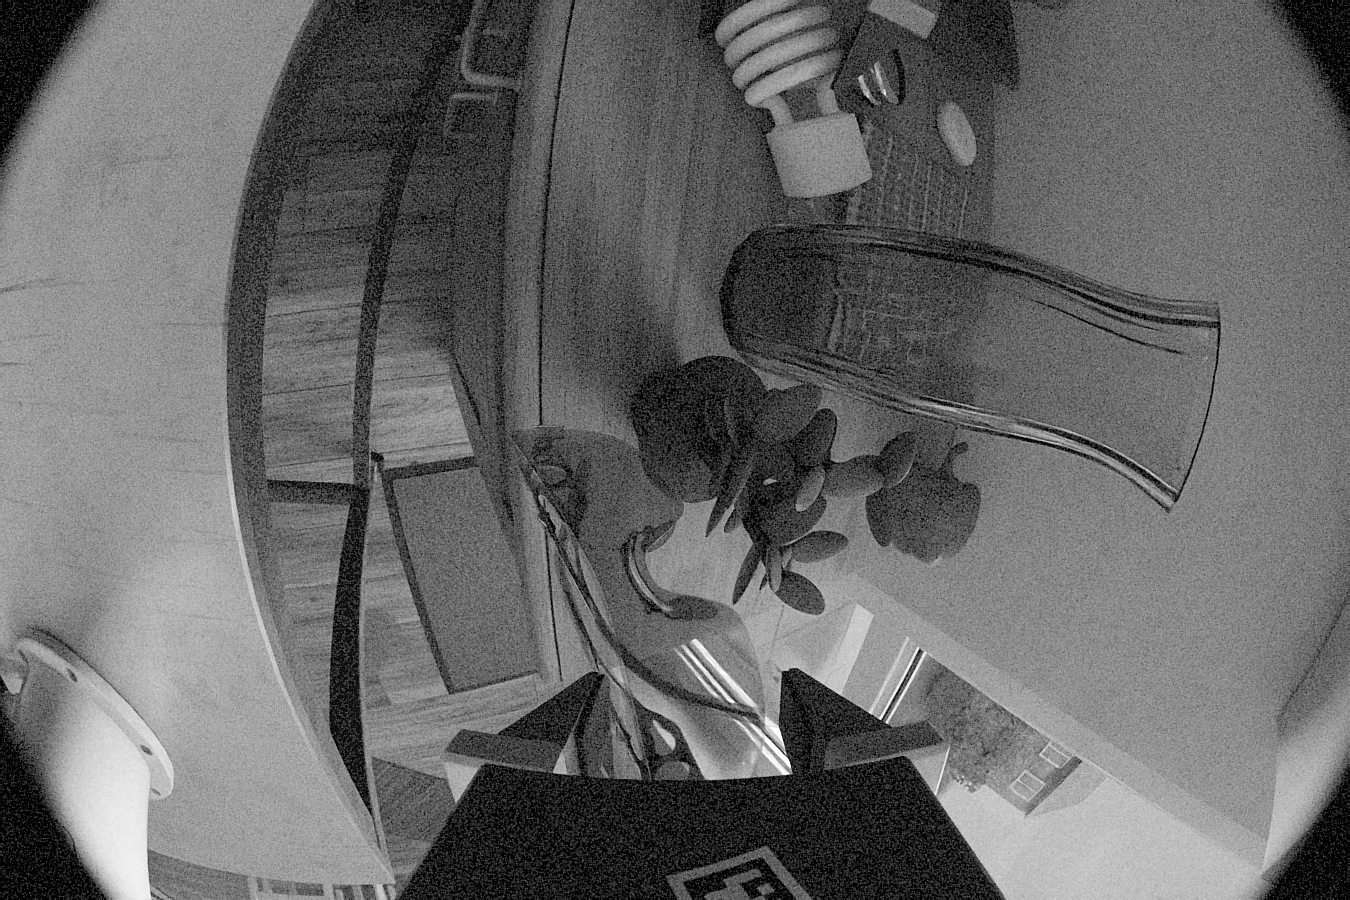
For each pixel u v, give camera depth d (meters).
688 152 0.185
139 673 0.074
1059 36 0.210
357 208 0.676
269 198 0.097
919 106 0.250
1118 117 0.201
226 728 0.104
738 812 0.052
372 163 0.657
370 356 0.632
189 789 0.086
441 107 0.683
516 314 0.174
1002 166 0.319
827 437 0.140
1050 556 0.334
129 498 0.071
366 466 0.680
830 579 0.370
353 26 0.492
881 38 0.115
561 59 0.141
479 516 1.035
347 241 0.689
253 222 0.088
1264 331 0.135
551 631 0.235
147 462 0.075
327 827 0.144
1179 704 0.190
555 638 0.242
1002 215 0.334
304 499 0.627
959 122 0.260
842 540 0.164
